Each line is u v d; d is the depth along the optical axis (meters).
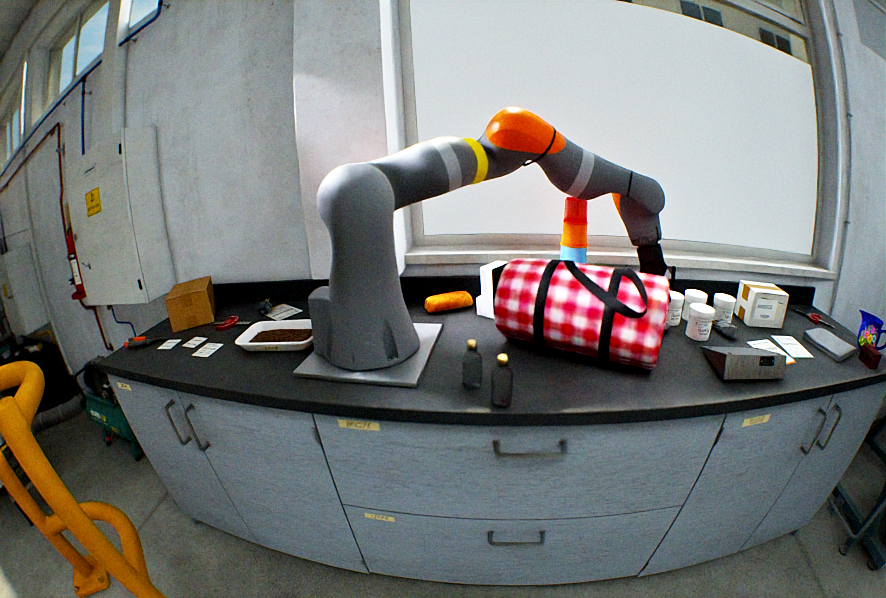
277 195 1.200
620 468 0.703
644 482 0.712
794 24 0.600
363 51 0.867
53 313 1.836
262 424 0.815
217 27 0.948
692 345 0.809
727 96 0.892
